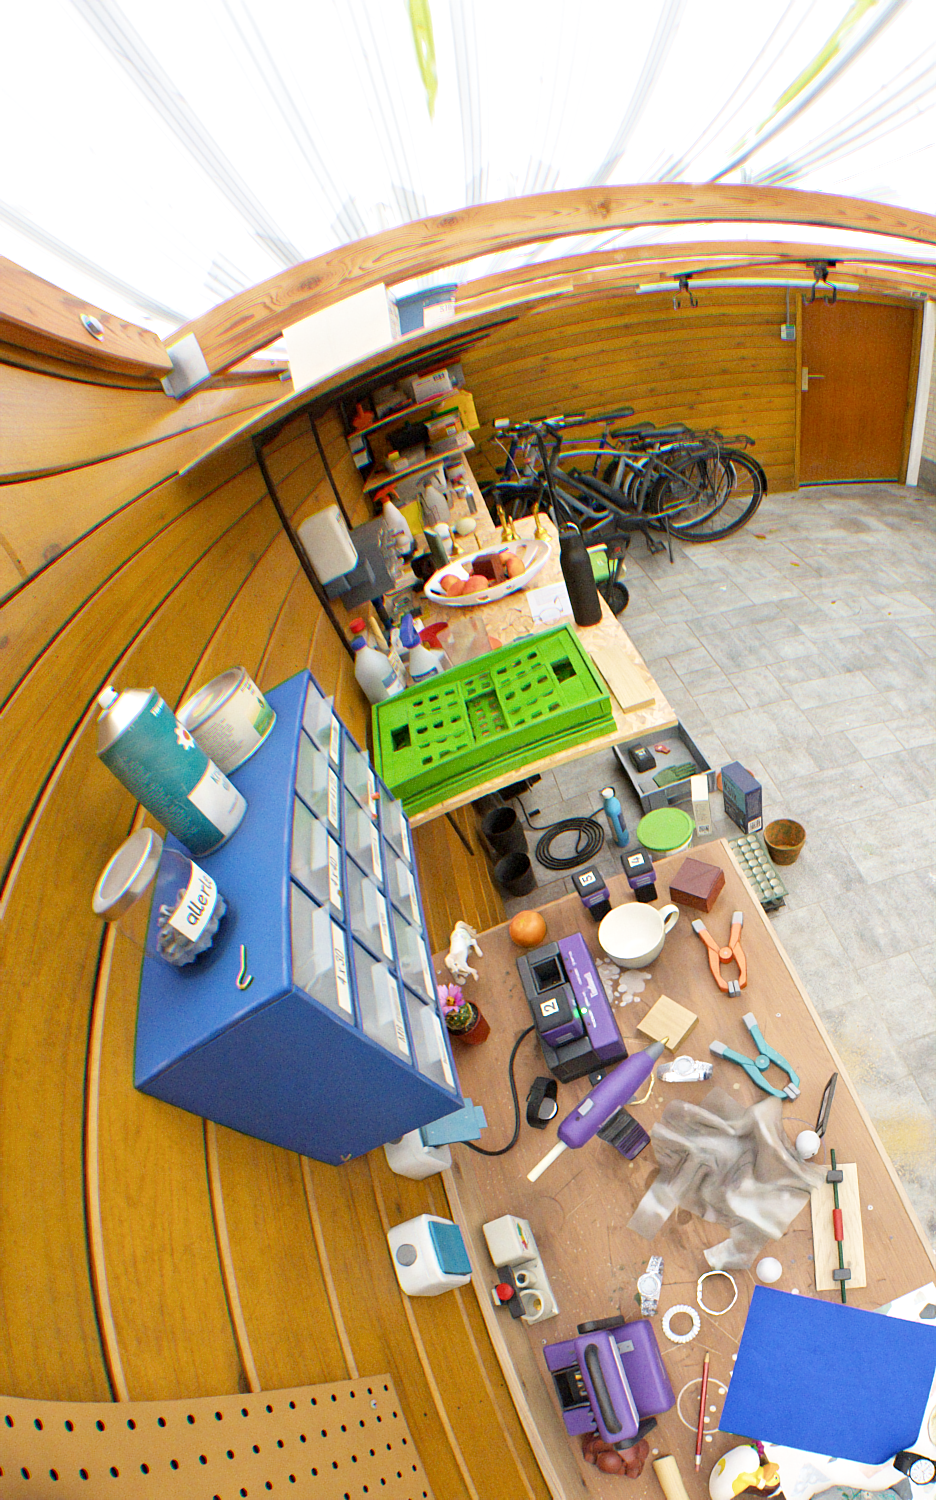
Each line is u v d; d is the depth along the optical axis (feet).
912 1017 6.405
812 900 6.825
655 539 9.706
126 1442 0.603
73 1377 0.576
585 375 5.919
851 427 9.010
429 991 1.932
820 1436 2.610
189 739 0.934
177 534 0.786
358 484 3.788
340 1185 1.841
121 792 0.996
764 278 2.611
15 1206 0.552
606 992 3.246
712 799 7.291
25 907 0.631
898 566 9.228
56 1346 0.560
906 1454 2.566
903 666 8.140
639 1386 2.501
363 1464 1.257
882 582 8.994
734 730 7.676
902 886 6.881
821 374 7.215
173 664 1.169
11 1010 0.599
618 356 5.593
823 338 5.950
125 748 0.747
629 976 3.271
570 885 6.943
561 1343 2.555
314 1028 1.209
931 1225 5.797
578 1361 2.082
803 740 7.602
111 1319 0.742
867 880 6.906
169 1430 0.727
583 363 5.527
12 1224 0.531
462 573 4.235
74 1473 0.432
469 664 3.495
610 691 3.711
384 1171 2.183
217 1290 1.103
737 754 7.530
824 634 8.400
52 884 0.731
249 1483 0.865
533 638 3.541
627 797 7.333
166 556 0.803
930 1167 5.958
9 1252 0.503
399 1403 1.648
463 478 5.932
